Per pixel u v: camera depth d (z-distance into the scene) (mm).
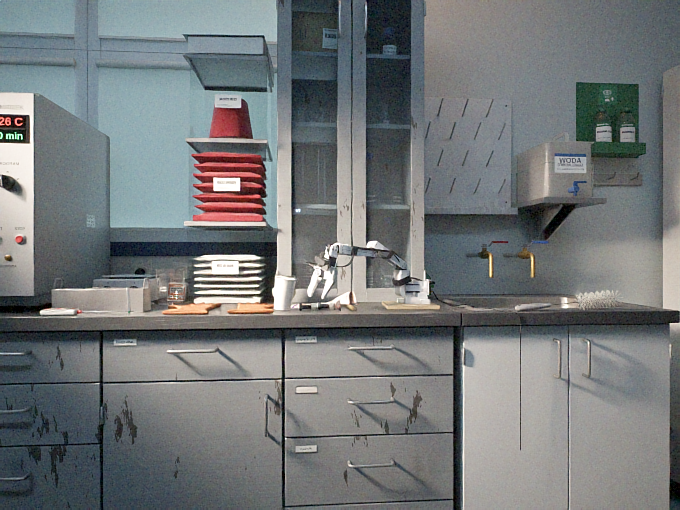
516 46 2206
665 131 2196
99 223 1902
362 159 1782
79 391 1399
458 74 2183
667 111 2184
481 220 2194
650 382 1548
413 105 1798
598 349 1533
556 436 1521
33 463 1389
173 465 1422
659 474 1551
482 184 2179
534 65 2214
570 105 2229
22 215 1437
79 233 1731
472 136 2175
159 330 1423
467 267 2189
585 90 2227
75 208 1700
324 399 1459
